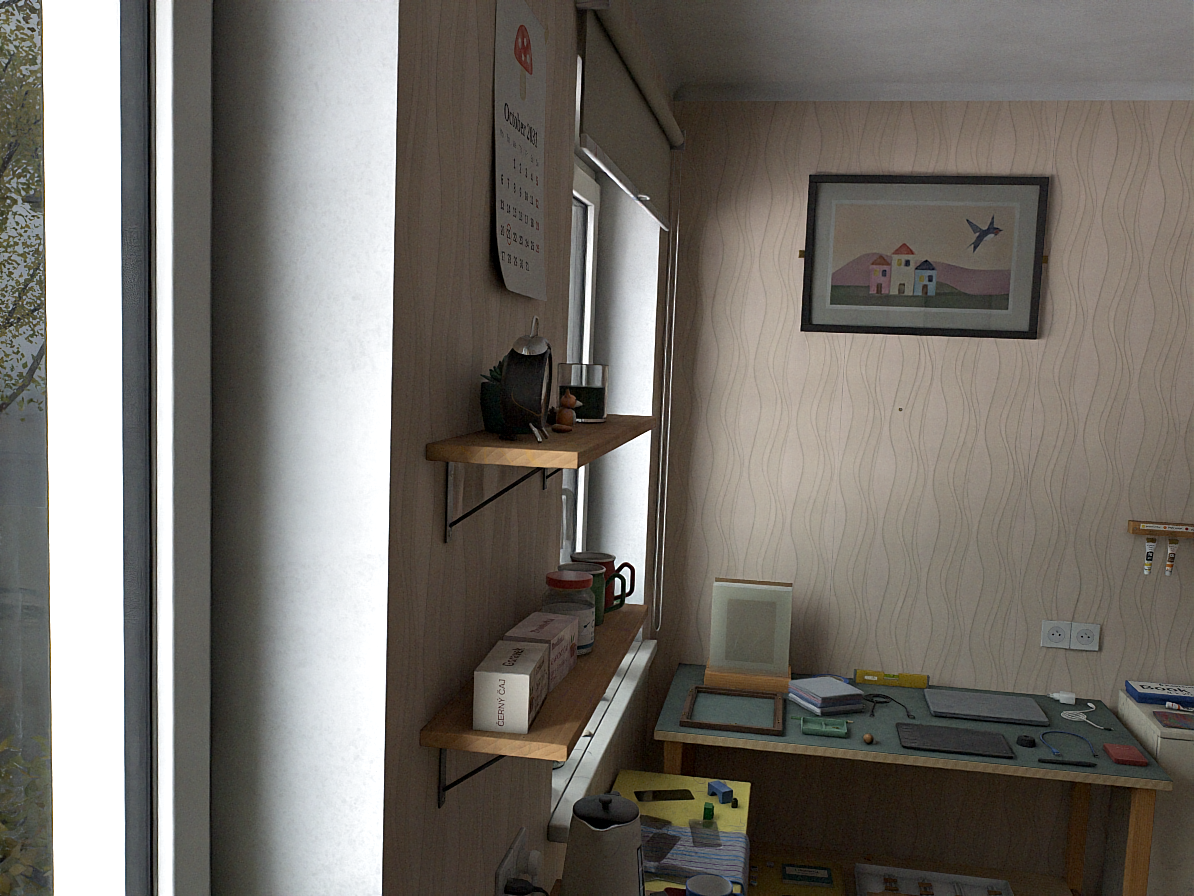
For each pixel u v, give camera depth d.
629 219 3.265
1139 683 3.284
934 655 3.441
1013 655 3.399
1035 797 3.427
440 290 1.277
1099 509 3.313
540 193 1.721
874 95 3.315
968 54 2.940
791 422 3.453
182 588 1.092
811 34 2.812
